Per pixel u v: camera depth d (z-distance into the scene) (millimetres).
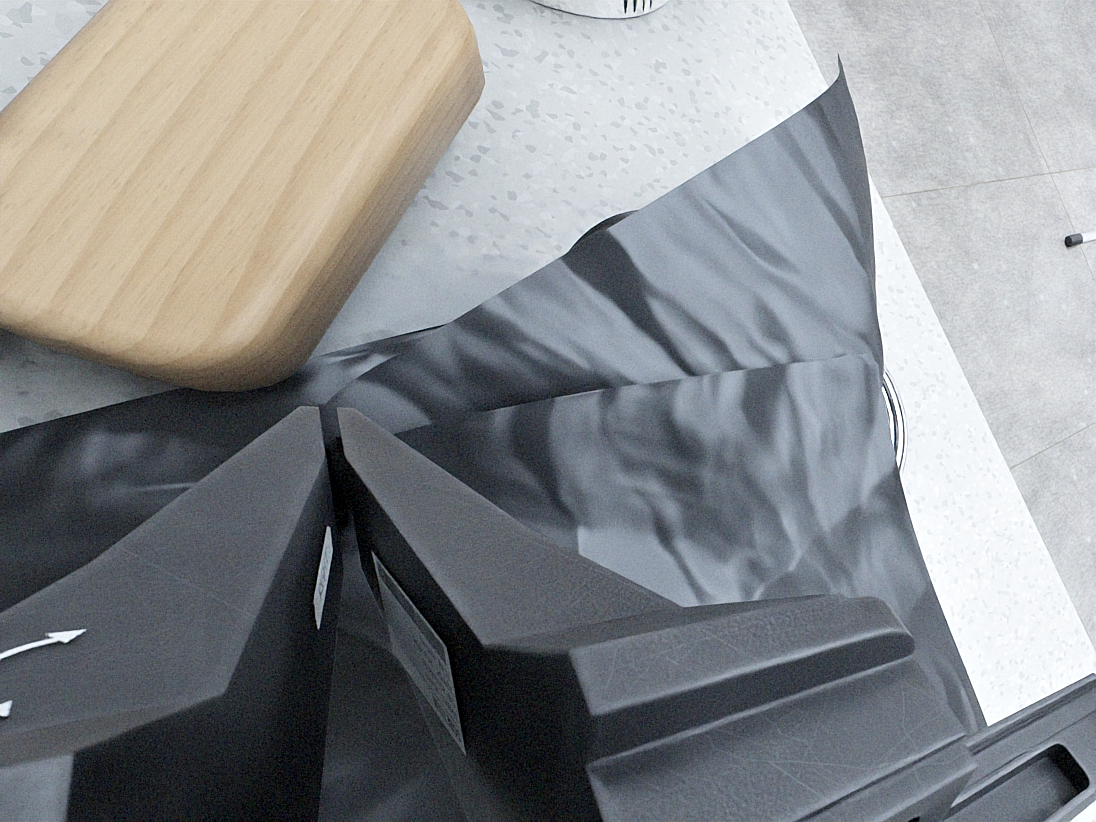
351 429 75
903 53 1276
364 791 123
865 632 56
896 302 213
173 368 97
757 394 125
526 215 152
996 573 226
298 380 121
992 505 229
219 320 99
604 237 108
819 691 55
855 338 146
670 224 115
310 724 63
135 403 109
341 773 122
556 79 159
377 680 126
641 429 109
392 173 116
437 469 73
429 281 139
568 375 107
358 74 112
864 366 147
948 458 219
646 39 173
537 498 99
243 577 51
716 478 121
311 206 106
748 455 125
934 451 216
